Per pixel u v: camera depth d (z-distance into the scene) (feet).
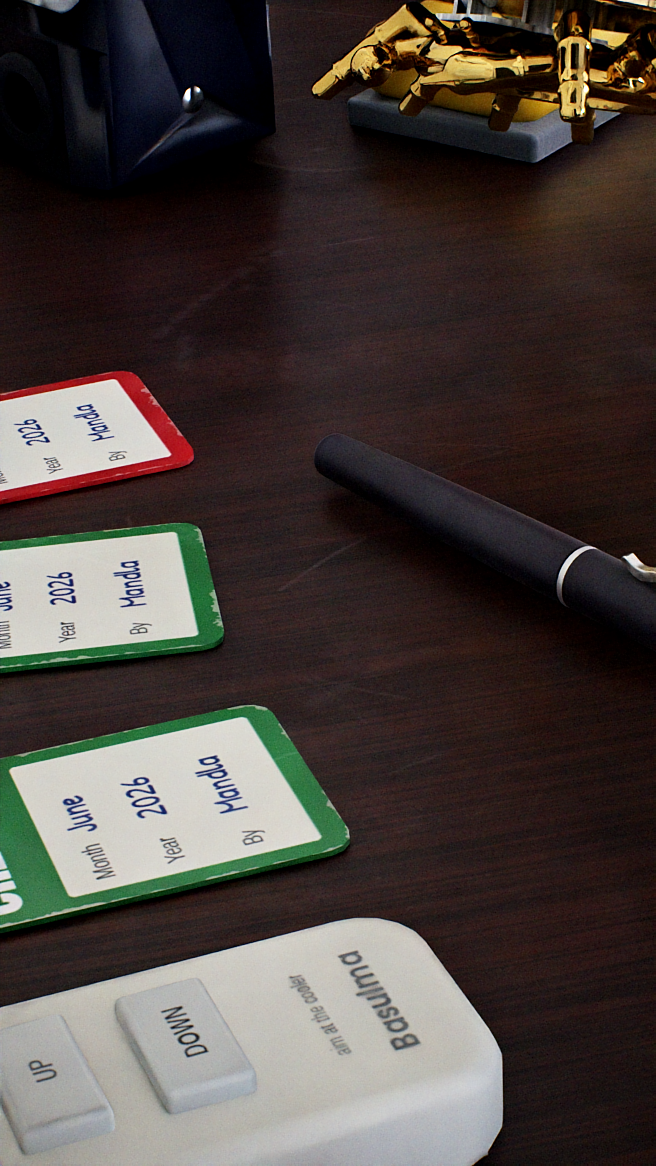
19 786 1.707
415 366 2.204
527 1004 1.511
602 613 1.819
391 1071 1.371
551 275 2.345
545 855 1.630
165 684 1.812
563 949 1.552
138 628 1.864
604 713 1.759
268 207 2.501
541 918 1.578
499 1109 1.397
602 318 2.267
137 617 1.877
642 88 2.087
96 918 1.596
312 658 1.832
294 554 1.953
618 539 1.950
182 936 1.578
